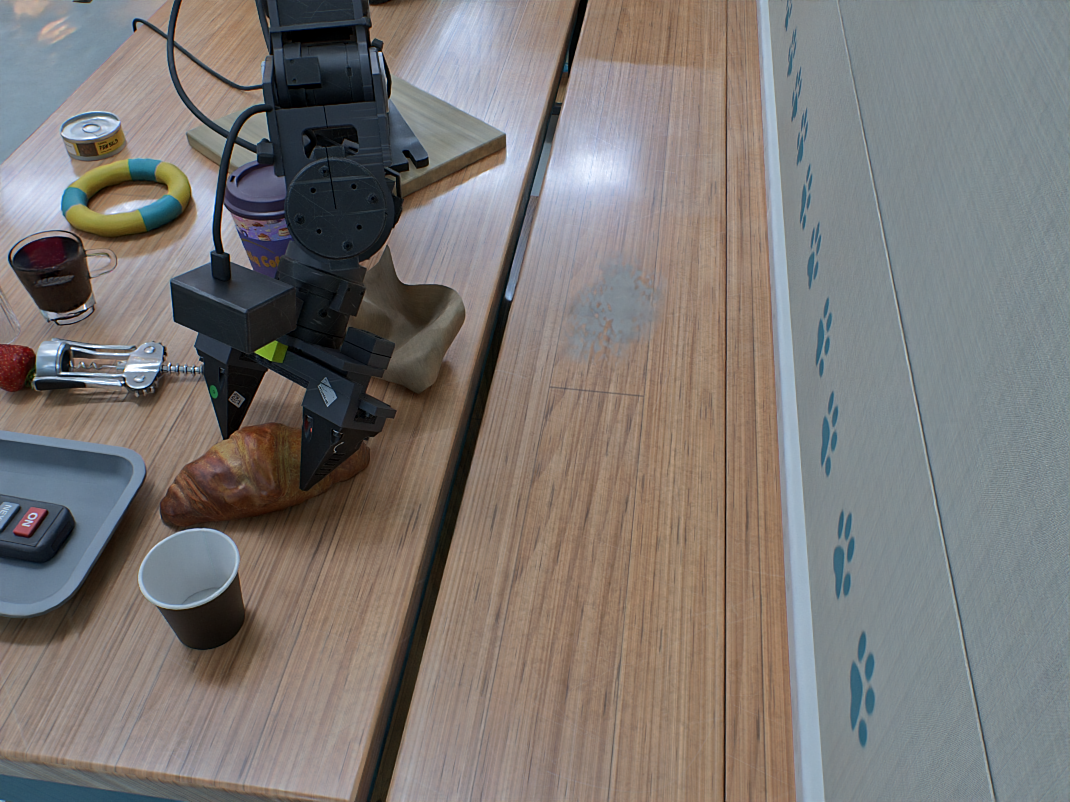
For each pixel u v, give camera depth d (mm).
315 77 658
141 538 713
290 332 689
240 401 753
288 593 679
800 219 853
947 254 433
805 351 762
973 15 430
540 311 906
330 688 627
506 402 820
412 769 593
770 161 1045
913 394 457
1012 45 378
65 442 747
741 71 1254
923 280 466
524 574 695
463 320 834
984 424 367
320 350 676
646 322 894
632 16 1374
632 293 926
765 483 757
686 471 765
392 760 1161
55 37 3122
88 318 892
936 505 409
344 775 586
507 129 1139
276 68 663
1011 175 365
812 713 589
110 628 659
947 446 407
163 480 753
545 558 705
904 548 446
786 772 592
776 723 615
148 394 821
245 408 759
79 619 664
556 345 872
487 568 699
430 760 597
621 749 602
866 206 597
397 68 1250
